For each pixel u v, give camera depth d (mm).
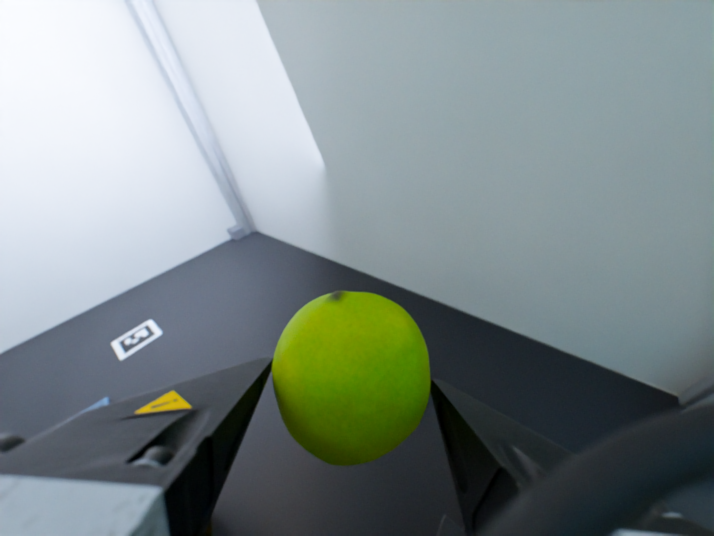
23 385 457
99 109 537
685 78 185
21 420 401
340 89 364
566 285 318
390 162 379
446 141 312
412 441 306
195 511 58
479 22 236
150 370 445
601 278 289
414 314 466
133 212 629
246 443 329
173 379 423
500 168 291
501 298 390
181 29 517
